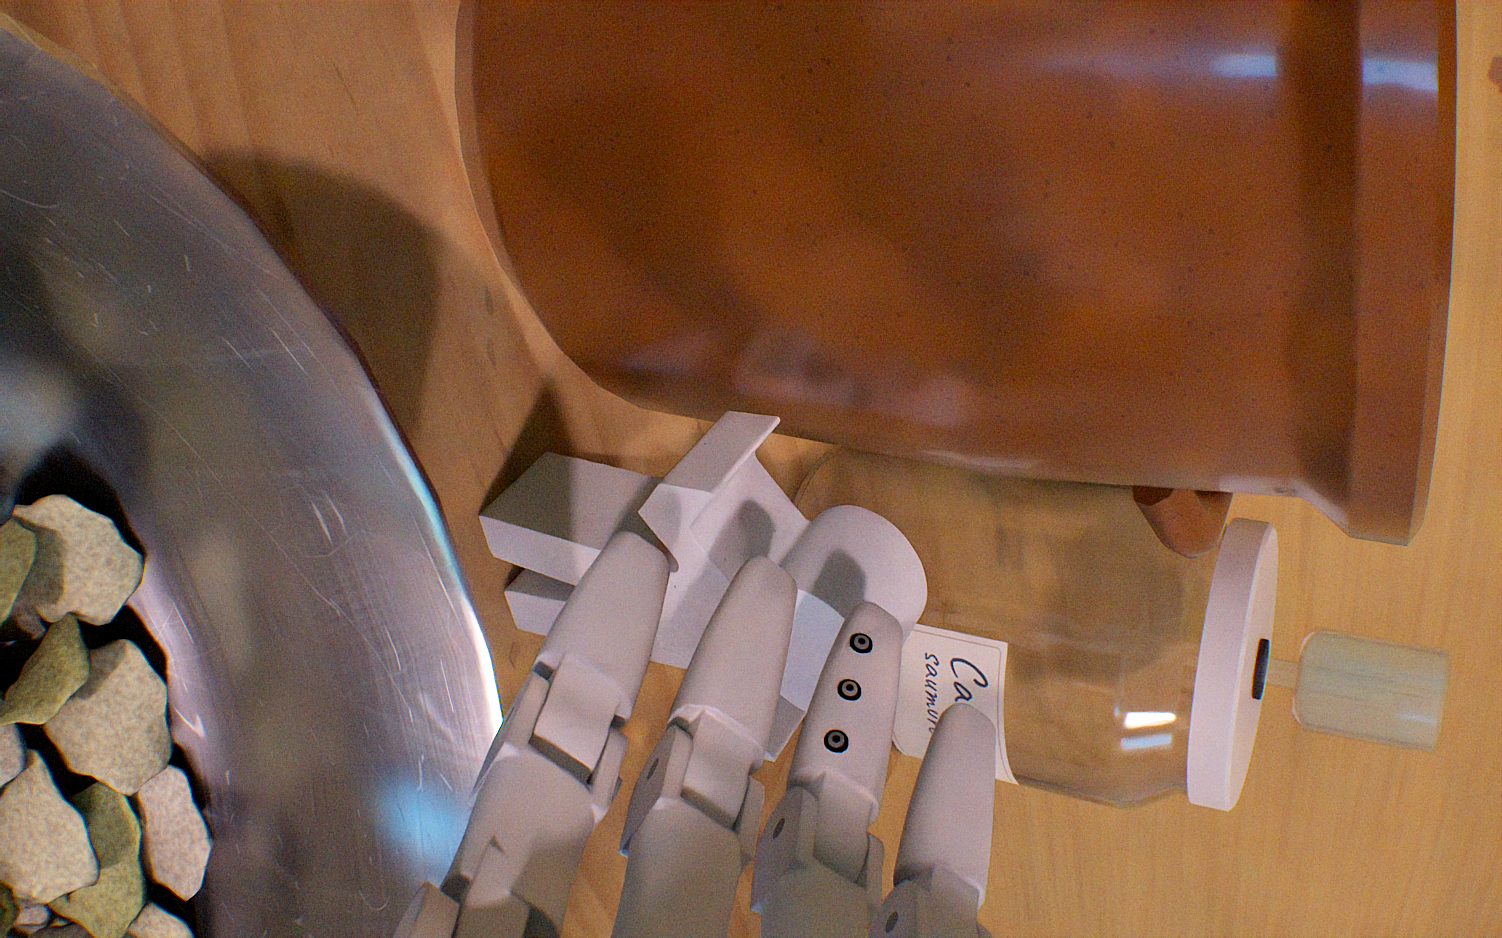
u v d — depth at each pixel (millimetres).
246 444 143
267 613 162
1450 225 139
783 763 426
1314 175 149
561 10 219
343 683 164
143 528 159
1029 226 178
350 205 236
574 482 283
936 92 177
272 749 174
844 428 243
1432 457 165
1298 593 445
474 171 254
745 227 209
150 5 187
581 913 329
